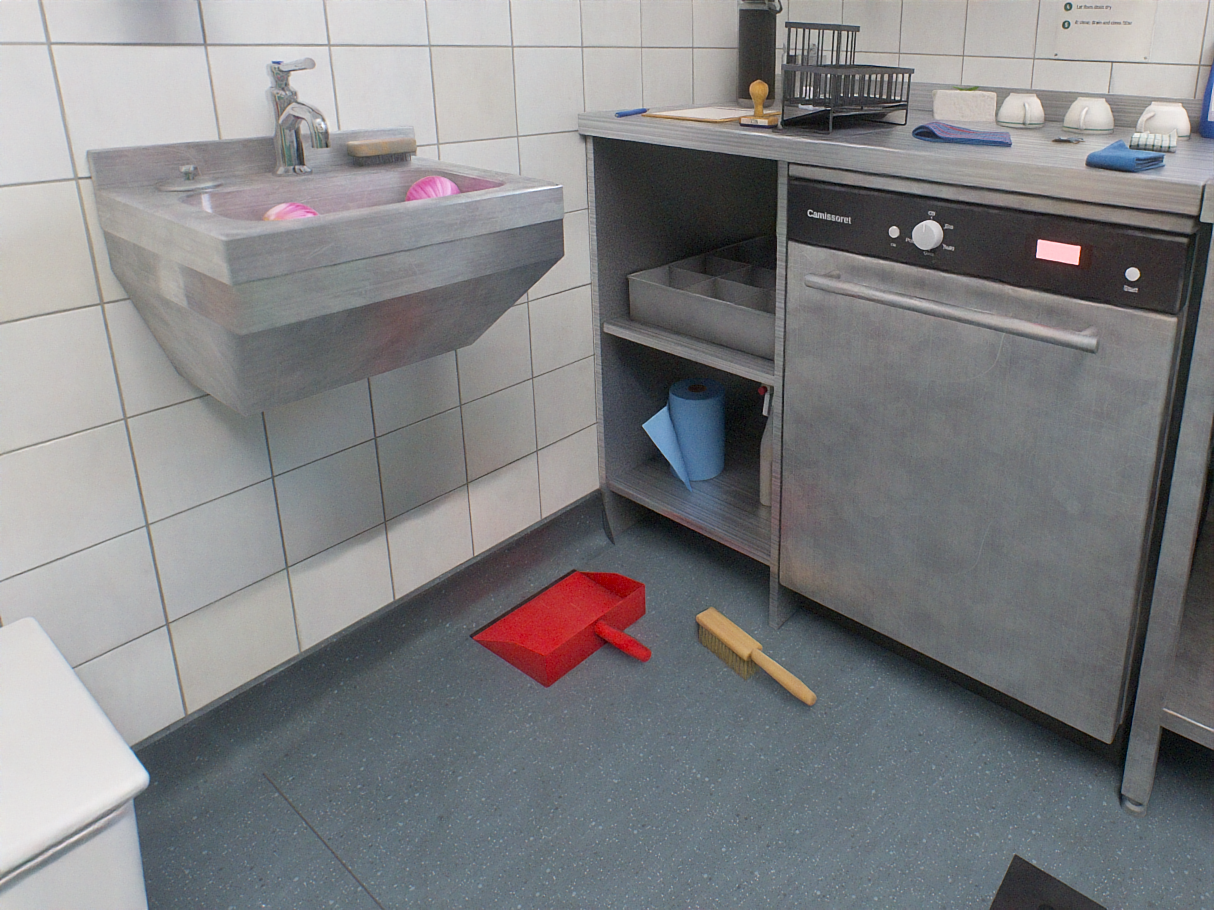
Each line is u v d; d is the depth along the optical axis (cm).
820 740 129.2
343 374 102.2
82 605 103.0
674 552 174.8
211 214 86.0
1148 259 100.2
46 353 95.9
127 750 77.7
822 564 142.0
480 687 137.6
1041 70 163.4
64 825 70.7
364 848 110.2
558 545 167.9
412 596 141.5
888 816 116.9
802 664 144.7
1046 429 112.8
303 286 83.7
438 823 114.0
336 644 131.3
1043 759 126.9
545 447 161.6
